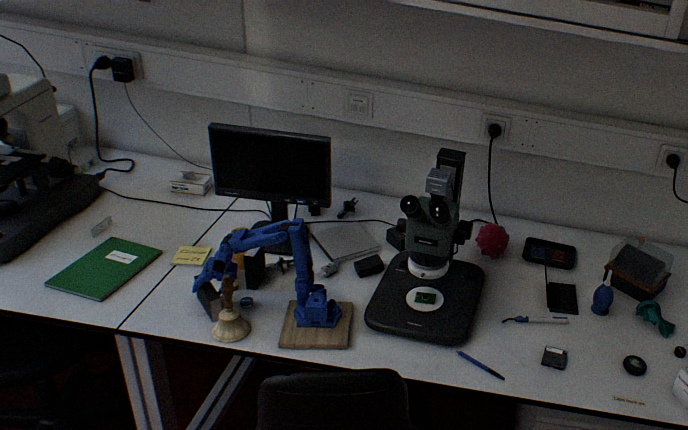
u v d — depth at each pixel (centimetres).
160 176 196.7
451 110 182.5
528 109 182.4
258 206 191.1
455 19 176.5
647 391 150.9
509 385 146.0
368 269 169.7
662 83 181.1
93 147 205.0
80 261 157.5
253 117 197.1
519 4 140.8
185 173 188.7
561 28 142.1
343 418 112.2
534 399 143.6
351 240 180.8
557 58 179.8
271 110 195.4
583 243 200.7
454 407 232.6
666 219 203.8
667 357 162.0
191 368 229.6
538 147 186.2
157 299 152.2
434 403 232.8
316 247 178.5
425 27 178.3
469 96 184.0
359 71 186.6
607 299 168.8
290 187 168.2
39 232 162.7
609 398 147.2
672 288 187.5
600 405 145.0
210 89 185.2
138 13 183.0
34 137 163.6
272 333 148.5
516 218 207.3
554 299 173.1
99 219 174.5
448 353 151.6
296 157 163.6
